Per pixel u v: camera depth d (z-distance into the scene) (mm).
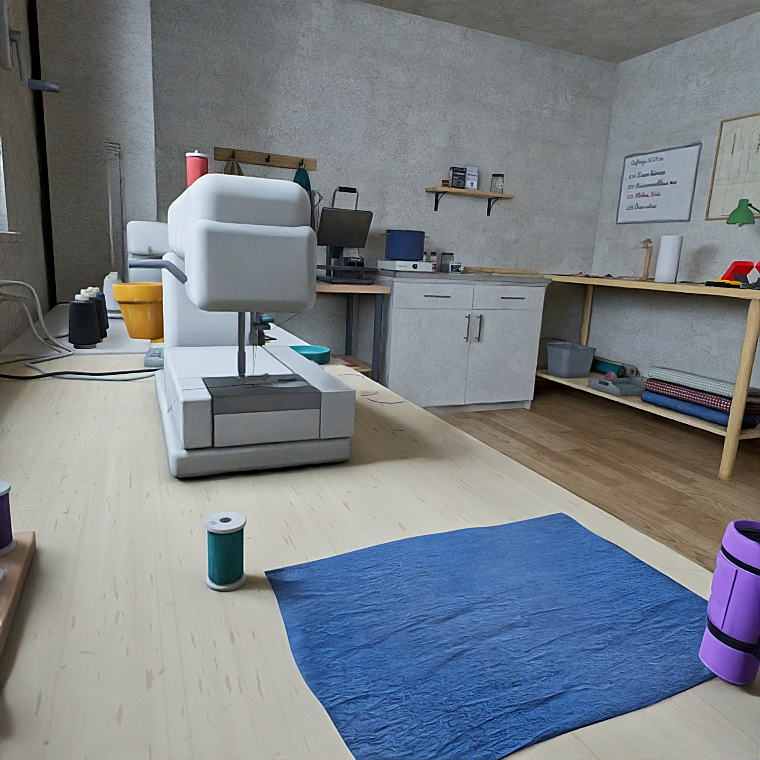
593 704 297
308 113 3384
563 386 4606
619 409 3988
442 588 395
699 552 2008
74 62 1895
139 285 1308
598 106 4184
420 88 3623
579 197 4289
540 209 4174
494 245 4084
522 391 3783
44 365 1030
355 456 647
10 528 390
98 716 275
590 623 362
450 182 3749
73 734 264
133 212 2058
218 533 373
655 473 2767
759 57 3240
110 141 1983
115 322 1632
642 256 4034
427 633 347
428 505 528
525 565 431
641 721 289
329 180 3518
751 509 2400
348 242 3374
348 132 3502
